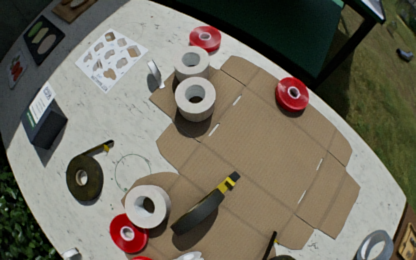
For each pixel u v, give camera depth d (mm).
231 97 406
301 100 384
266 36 1085
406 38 1659
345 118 1173
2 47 474
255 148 376
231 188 355
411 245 258
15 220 287
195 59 402
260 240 326
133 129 390
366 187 348
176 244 325
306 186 353
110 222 336
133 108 403
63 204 341
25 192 340
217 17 1134
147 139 384
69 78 432
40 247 300
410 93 1301
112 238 306
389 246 206
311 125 389
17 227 263
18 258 195
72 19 497
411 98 1281
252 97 406
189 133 385
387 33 1610
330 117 398
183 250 322
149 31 467
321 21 1171
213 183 358
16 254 187
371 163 364
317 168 366
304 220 333
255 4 1184
